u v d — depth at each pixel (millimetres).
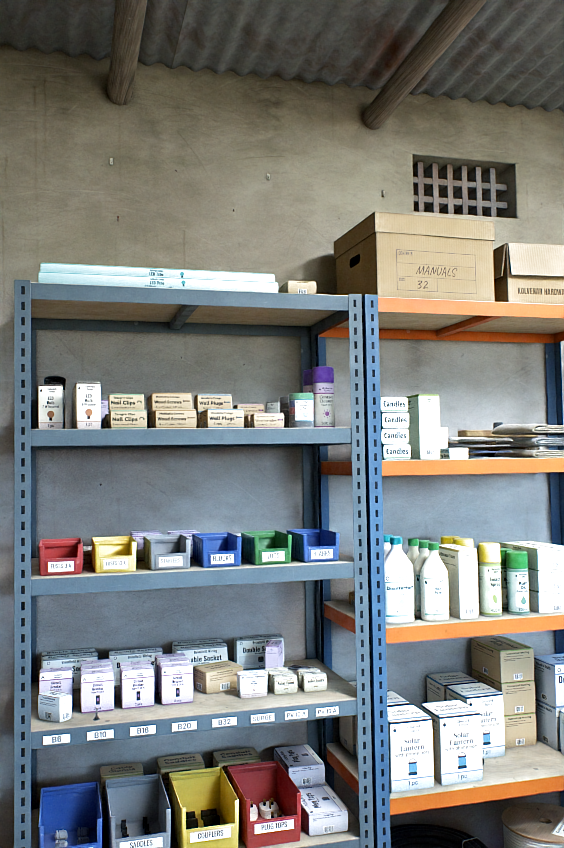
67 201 2410
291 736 2502
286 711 2039
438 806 2134
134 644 2390
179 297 2025
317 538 2283
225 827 2008
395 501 2637
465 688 2450
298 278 2591
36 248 2380
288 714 2037
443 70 2610
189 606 2441
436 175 2808
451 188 2820
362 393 2139
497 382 2762
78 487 2374
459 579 2215
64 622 2341
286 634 2516
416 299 2198
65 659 2207
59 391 2033
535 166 2849
